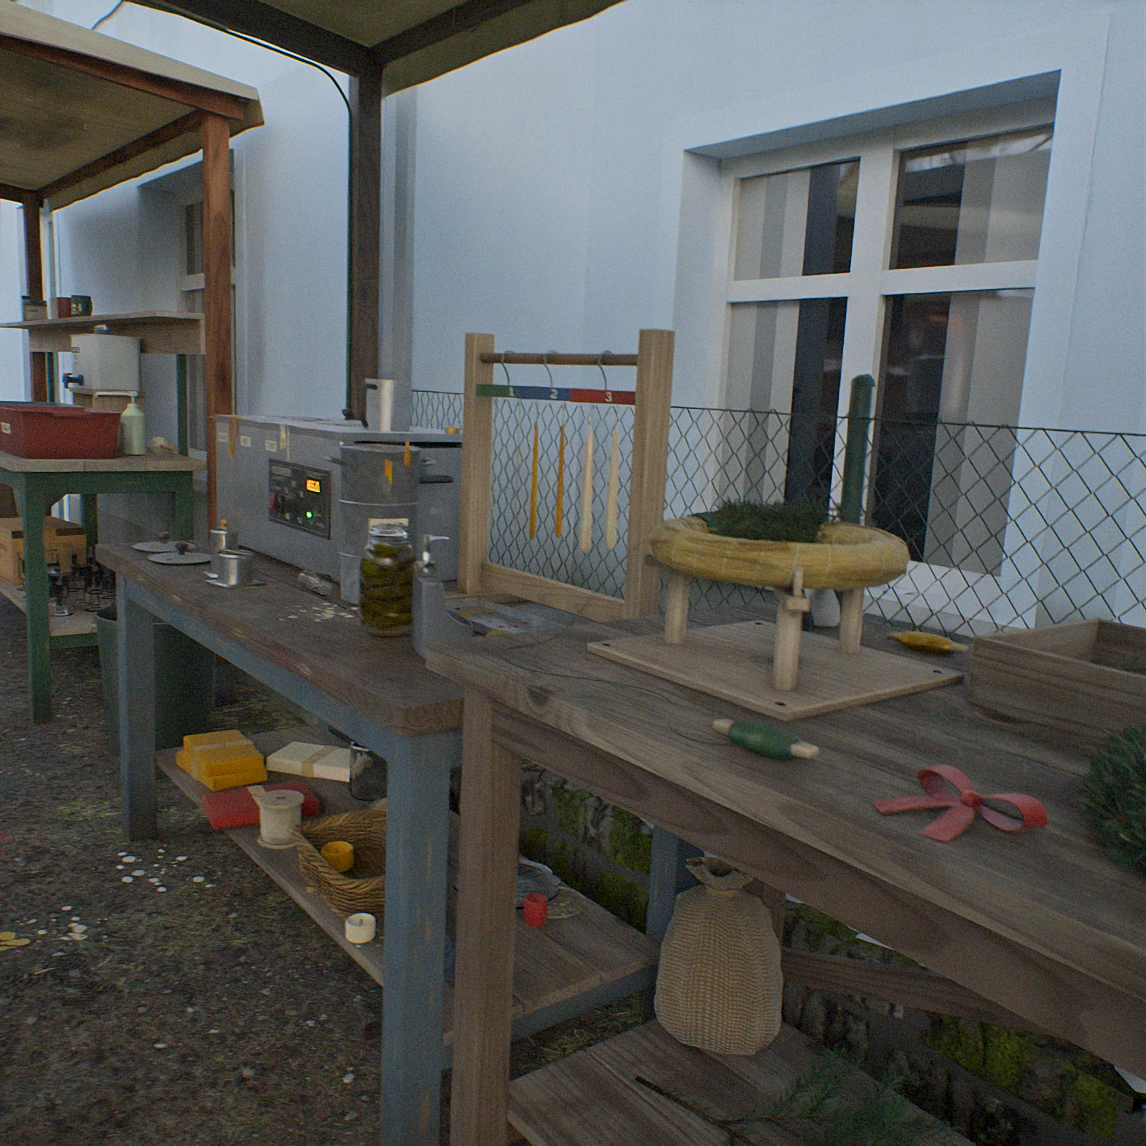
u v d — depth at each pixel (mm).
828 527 1333
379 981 1727
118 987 2005
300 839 2008
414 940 1504
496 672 1203
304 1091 1738
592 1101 1439
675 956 1565
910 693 1193
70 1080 1741
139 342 3926
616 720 1048
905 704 1153
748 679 1178
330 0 2525
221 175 3413
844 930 1915
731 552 1130
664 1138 1375
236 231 3764
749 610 1621
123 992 1989
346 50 2704
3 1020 1891
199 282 4555
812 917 1965
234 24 2502
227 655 2005
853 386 1875
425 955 1520
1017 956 762
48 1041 1838
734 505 1357
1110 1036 713
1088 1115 1527
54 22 2994
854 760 965
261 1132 1641
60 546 4181
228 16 2489
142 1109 1680
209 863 2522
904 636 1413
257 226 3631
